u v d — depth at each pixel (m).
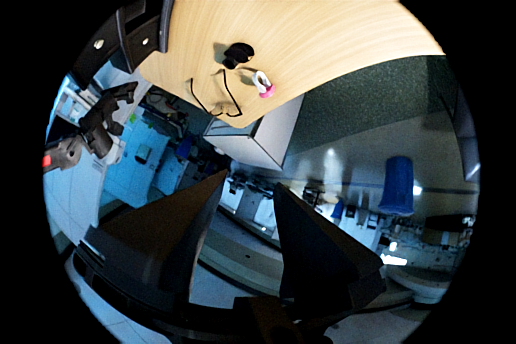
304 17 0.088
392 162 1.233
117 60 0.077
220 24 0.123
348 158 1.912
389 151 1.207
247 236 6.944
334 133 1.526
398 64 0.338
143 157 2.453
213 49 0.185
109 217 1.693
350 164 2.055
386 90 0.609
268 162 0.838
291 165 3.414
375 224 4.475
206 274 2.407
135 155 2.438
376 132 1.097
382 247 3.257
